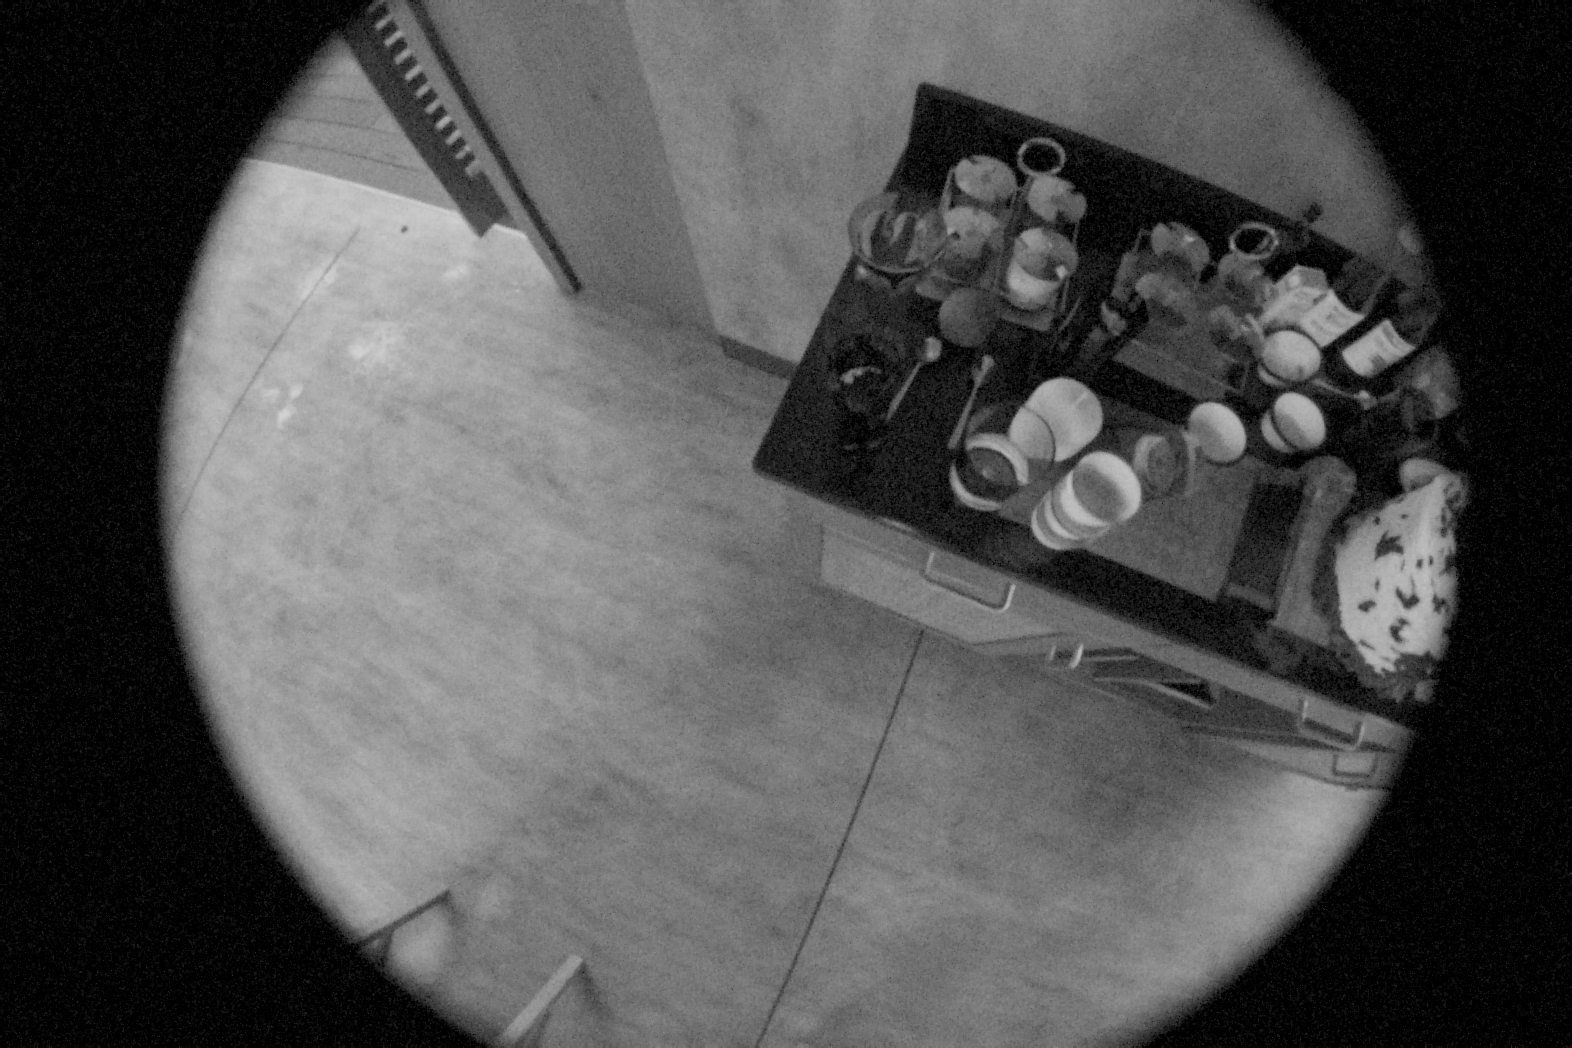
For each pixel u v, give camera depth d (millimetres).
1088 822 1274
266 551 1479
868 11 620
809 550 987
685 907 1223
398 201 1879
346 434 1593
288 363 1675
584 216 1371
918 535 587
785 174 922
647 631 1420
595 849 1260
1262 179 596
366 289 1758
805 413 622
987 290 621
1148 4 488
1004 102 661
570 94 997
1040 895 1225
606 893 1229
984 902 1223
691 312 1618
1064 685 1376
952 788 1305
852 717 1357
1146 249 694
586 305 1721
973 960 1182
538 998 987
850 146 819
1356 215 566
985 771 1316
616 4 751
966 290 600
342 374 1657
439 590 1450
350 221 1858
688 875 1245
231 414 1620
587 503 1525
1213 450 605
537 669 1390
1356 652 523
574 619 1429
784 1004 1155
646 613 1434
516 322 1705
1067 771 1313
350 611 1429
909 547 689
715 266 1255
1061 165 532
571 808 1289
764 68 748
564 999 1147
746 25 694
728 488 1537
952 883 1238
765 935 1204
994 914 1214
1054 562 571
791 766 1323
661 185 1107
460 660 1394
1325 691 524
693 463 1560
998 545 576
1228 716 1102
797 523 824
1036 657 1301
